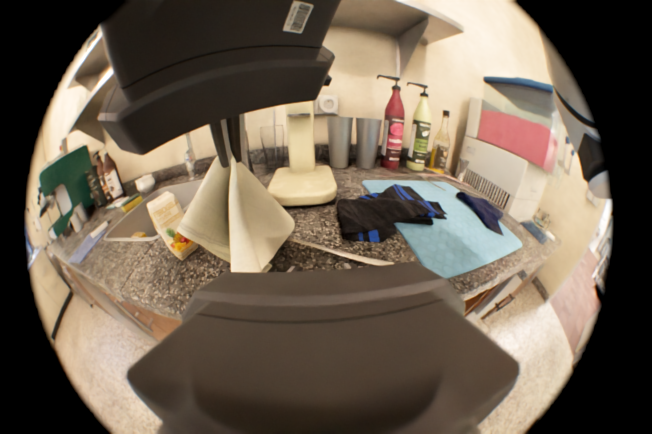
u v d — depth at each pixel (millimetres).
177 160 611
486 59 321
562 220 457
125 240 244
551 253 264
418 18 212
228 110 56
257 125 584
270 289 53
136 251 219
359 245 243
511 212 376
